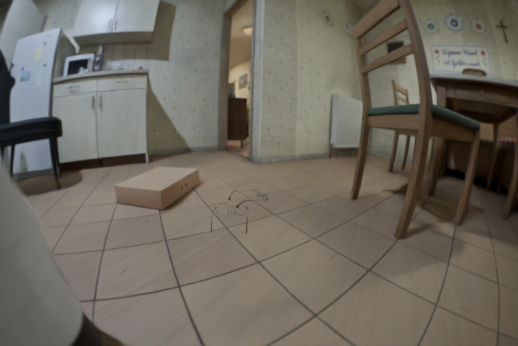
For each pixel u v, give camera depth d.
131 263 0.382
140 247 0.454
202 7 1.965
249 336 0.242
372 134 2.611
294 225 0.640
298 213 0.734
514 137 0.750
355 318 0.260
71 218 0.515
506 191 0.800
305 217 0.699
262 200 0.863
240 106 2.721
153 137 2.111
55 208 0.554
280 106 1.706
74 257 0.331
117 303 0.253
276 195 0.930
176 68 2.056
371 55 2.330
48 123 0.645
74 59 1.076
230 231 0.592
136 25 1.389
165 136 2.193
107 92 1.270
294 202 0.846
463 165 1.218
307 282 0.374
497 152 0.843
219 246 0.508
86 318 0.135
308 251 0.491
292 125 1.828
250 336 0.242
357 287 0.340
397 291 0.300
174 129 2.237
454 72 1.326
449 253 0.368
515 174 0.364
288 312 0.295
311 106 1.918
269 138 1.715
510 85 0.292
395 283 0.326
